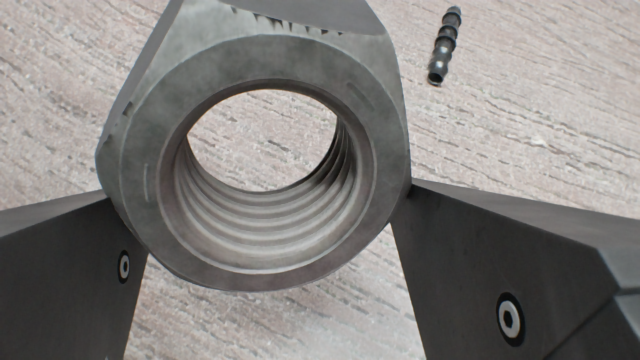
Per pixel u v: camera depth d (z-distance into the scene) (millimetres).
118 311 97
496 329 71
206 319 235
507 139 274
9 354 57
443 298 93
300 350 230
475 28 305
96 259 86
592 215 67
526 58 296
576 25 307
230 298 239
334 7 90
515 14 310
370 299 239
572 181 264
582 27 306
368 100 89
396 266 245
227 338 232
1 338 56
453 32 288
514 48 299
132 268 107
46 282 67
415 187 111
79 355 77
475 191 97
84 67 293
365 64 83
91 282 83
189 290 241
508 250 67
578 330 52
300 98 285
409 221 116
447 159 269
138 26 305
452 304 89
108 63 294
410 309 237
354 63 82
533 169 267
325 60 81
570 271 53
